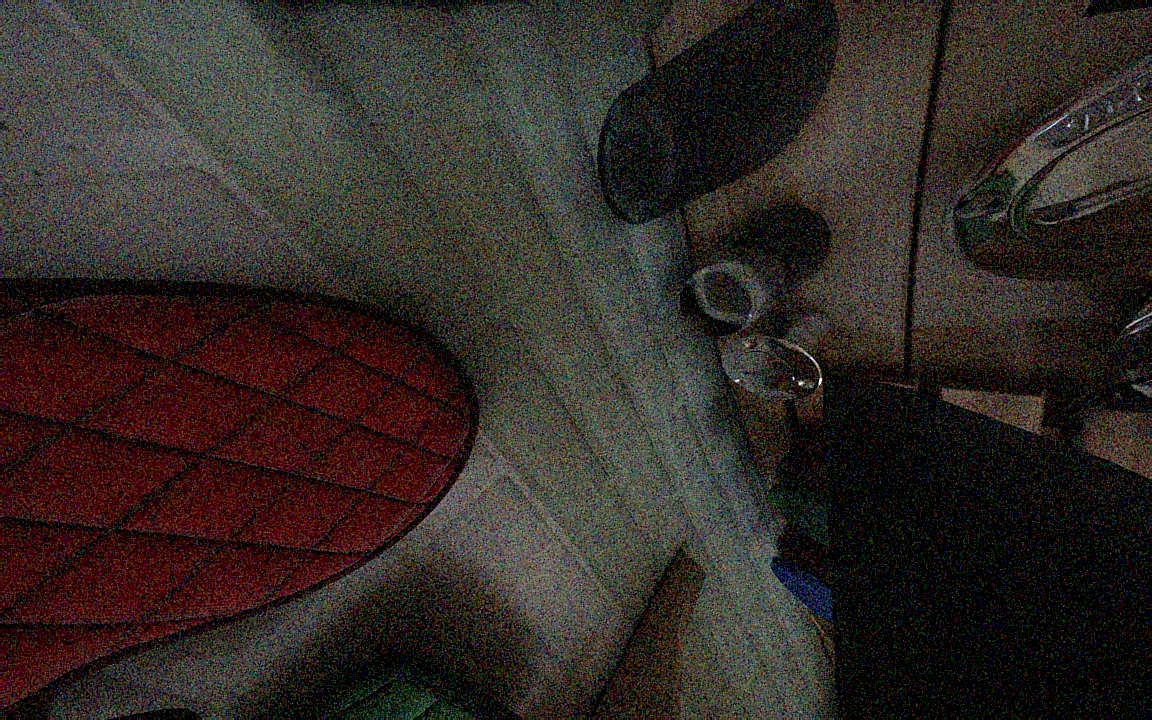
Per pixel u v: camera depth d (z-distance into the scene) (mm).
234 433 107
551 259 226
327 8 155
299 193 150
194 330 101
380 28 163
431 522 200
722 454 424
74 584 97
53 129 123
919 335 237
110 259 128
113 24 127
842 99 198
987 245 141
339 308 124
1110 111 113
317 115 152
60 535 95
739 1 209
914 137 189
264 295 114
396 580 191
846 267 240
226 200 140
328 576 131
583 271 248
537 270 221
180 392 101
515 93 201
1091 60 152
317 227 154
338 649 181
